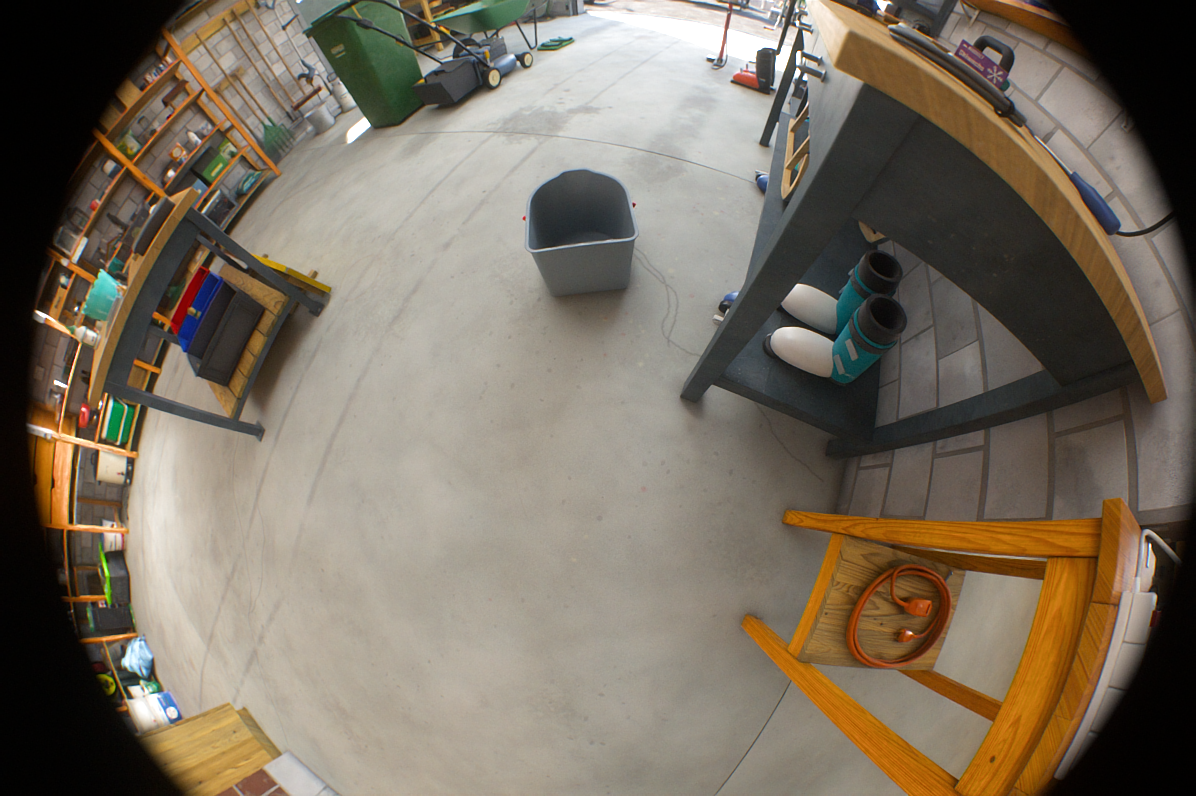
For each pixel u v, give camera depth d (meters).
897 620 0.451
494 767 0.576
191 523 0.741
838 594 0.483
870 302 0.456
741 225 1.094
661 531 0.810
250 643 0.613
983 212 0.135
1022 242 0.124
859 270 0.510
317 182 1.371
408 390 0.926
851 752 0.534
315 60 1.247
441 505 0.829
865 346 0.487
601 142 1.263
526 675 0.692
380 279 1.060
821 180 0.207
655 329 0.968
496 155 1.257
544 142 1.273
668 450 0.869
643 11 2.404
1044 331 0.161
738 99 1.449
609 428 0.887
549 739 0.624
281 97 1.221
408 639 0.707
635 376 0.927
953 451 0.446
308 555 0.763
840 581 0.490
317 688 0.604
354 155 1.418
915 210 0.182
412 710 0.627
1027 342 0.189
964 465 0.404
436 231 1.116
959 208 0.150
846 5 0.237
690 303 0.993
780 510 0.815
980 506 0.334
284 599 0.703
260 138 1.301
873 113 0.130
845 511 0.754
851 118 0.144
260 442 0.875
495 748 0.603
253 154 1.332
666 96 1.428
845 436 0.687
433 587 0.761
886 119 0.128
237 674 0.536
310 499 0.821
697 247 1.059
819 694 0.343
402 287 1.041
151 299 0.308
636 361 0.940
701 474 0.849
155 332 0.640
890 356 0.769
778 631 0.715
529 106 1.413
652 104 1.389
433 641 0.711
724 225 1.092
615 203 0.904
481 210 1.138
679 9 2.531
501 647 0.716
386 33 0.824
